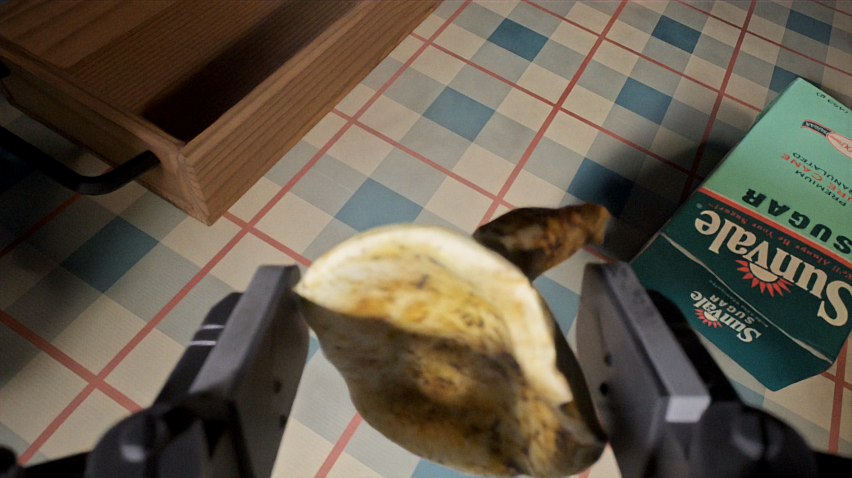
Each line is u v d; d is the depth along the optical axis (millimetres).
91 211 260
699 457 60
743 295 241
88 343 227
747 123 370
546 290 274
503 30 385
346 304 94
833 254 260
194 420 65
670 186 327
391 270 85
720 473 58
